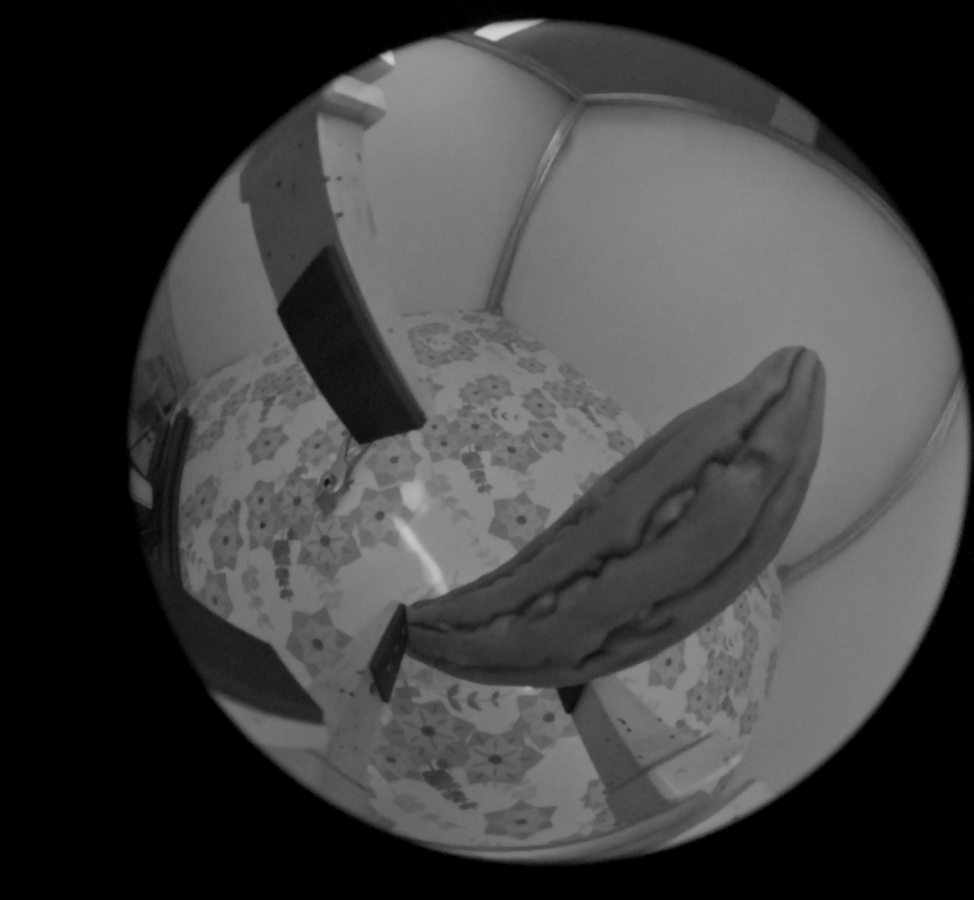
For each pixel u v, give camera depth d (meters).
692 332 0.410
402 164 0.212
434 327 0.542
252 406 0.193
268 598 0.091
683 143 0.184
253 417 0.187
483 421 0.380
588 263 0.491
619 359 0.543
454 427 0.349
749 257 0.263
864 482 0.199
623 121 0.208
